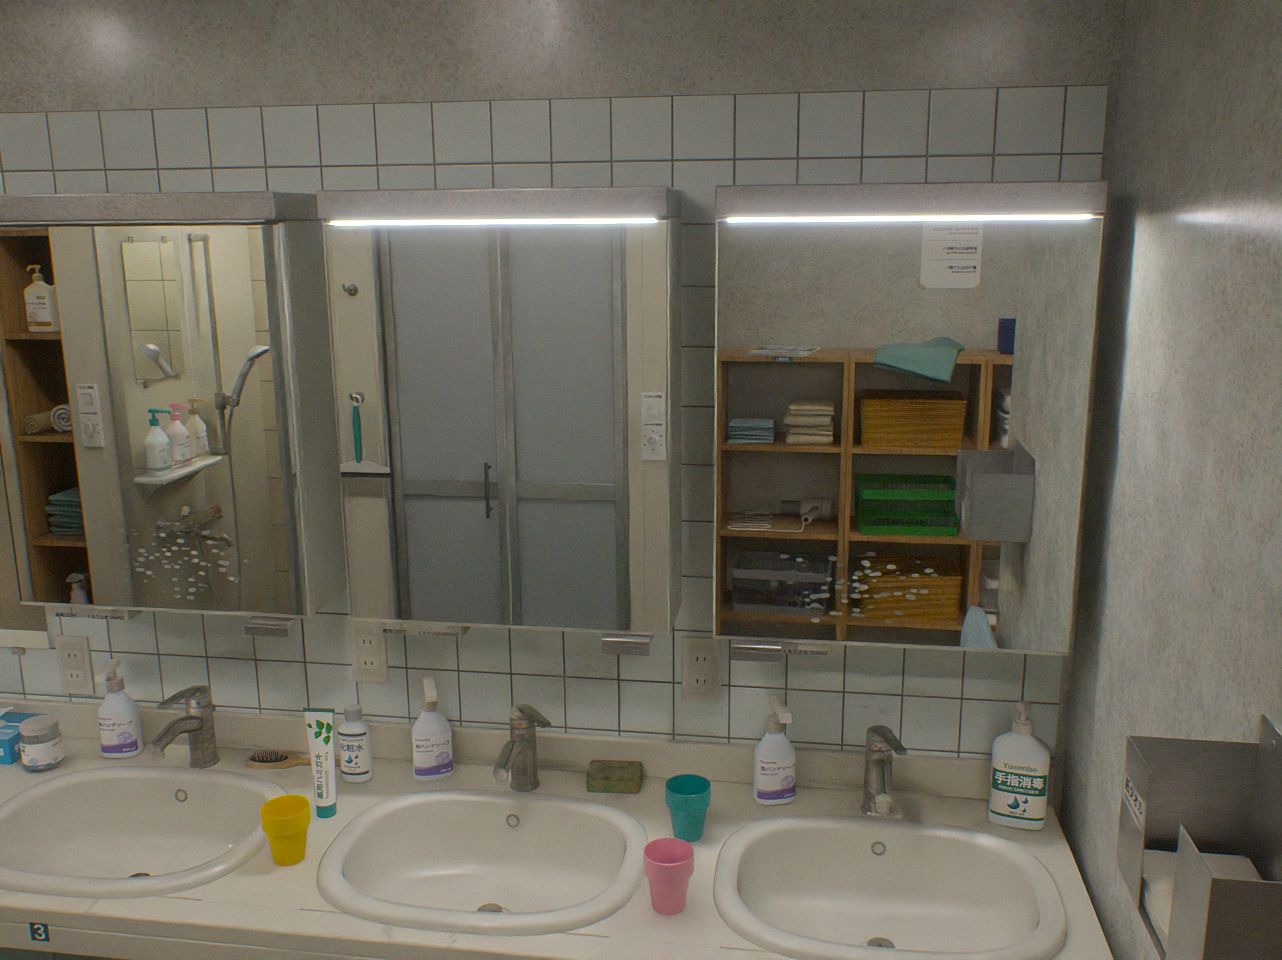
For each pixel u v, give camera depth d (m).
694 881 1.701
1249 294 1.147
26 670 2.198
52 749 2.057
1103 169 1.710
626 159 1.805
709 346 1.851
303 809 1.780
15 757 2.099
